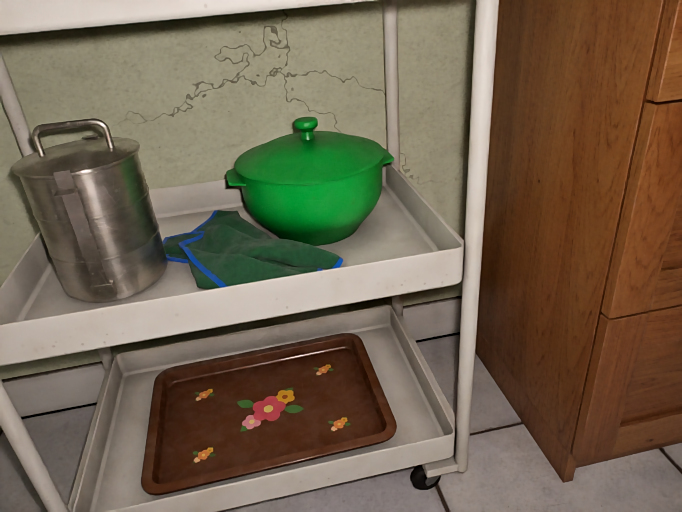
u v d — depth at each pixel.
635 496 0.837
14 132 0.777
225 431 0.881
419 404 0.907
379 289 0.630
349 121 0.933
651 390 0.779
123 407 0.951
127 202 0.631
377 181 0.738
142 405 0.952
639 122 0.573
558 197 0.745
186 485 0.767
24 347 0.568
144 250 0.668
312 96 0.899
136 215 0.647
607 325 0.684
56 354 0.581
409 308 1.160
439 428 0.856
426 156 0.996
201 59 0.836
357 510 0.850
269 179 0.687
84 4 0.433
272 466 0.786
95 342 0.584
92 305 0.666
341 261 0.696
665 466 0.880
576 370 0.771
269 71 0.865
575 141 0.685
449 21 0.888
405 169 0.999
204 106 0.870
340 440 0.847
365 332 1.093
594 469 0.885
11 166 0.852
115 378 0.980
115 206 0.620
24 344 0.567
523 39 0.767
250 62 0.853
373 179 0.724
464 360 0.716
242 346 1.059
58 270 0.659
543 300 0.833
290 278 0.597
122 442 0.879
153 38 0.808
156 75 0.833
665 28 0.517
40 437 1.035
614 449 0.817
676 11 0.501
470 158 0.581
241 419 0.902
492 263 0.998
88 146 0.645
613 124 0.609
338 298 0.624
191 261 0.731
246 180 0.714
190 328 0.601
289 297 0.609
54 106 0.824
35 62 0.790
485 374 1.101
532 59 0.753
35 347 0.571
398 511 0.843
